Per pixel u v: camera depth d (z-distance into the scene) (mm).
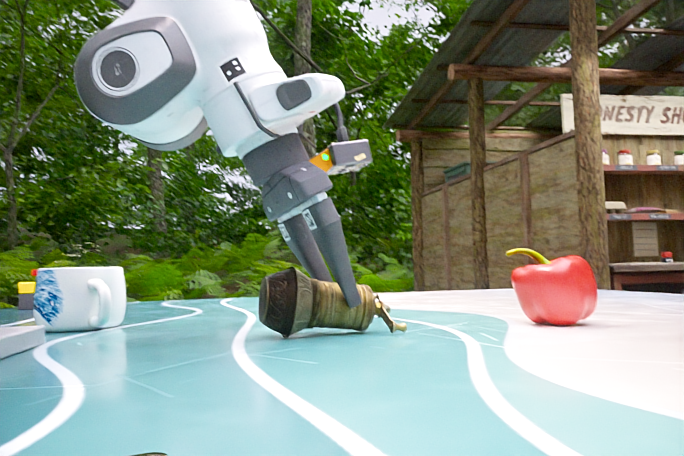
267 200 573
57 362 425
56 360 436
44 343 548
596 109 2725
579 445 201
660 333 503
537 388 292
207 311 918
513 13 3408
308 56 11513
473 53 3952
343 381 322
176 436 224
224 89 504
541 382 307
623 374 325
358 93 26484
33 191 9373
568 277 558
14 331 491
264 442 213
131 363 409
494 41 3969
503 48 4050
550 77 4117
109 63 489
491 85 4707
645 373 326
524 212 3339
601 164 2717
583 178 2728
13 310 1109
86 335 608
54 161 19146
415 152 5331
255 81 505
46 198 9628
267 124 505
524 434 215
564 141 2983
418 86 4666
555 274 560
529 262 3310
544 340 472
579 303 558
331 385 312
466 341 477
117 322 688
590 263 2695
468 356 399
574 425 225
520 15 3633
